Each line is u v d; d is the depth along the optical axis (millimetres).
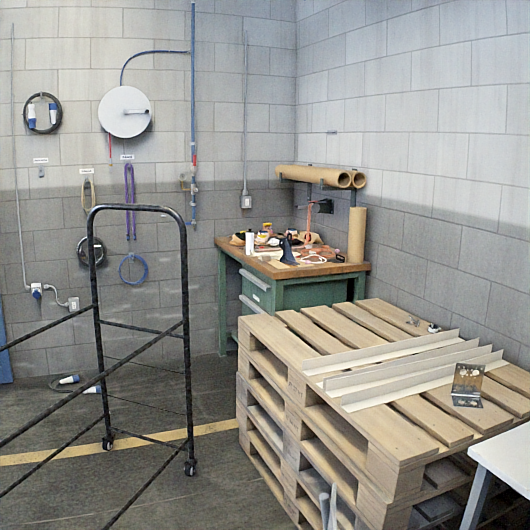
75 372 3195
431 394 1540
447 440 1280
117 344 3273
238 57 3091
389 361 1794
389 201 2460
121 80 2851
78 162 2891
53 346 3108
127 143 2973
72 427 2546
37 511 1879
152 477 1859
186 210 3225
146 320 3310
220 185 3270
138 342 3327
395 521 1264
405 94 2240
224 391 3002
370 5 2384
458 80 1902
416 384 1596
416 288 2321
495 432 1345
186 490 2089
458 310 2060
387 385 1537
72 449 2347
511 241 1751
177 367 3319
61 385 3008
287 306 2585
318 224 3185
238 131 3221
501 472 1096
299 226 3444
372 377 1624
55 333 3093
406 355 1844
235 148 3243
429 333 2062
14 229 2841
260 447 2160
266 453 2115
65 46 2681
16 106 2666
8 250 2857
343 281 2680
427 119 2121
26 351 3047
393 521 1261
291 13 3140
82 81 2775
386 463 1255
